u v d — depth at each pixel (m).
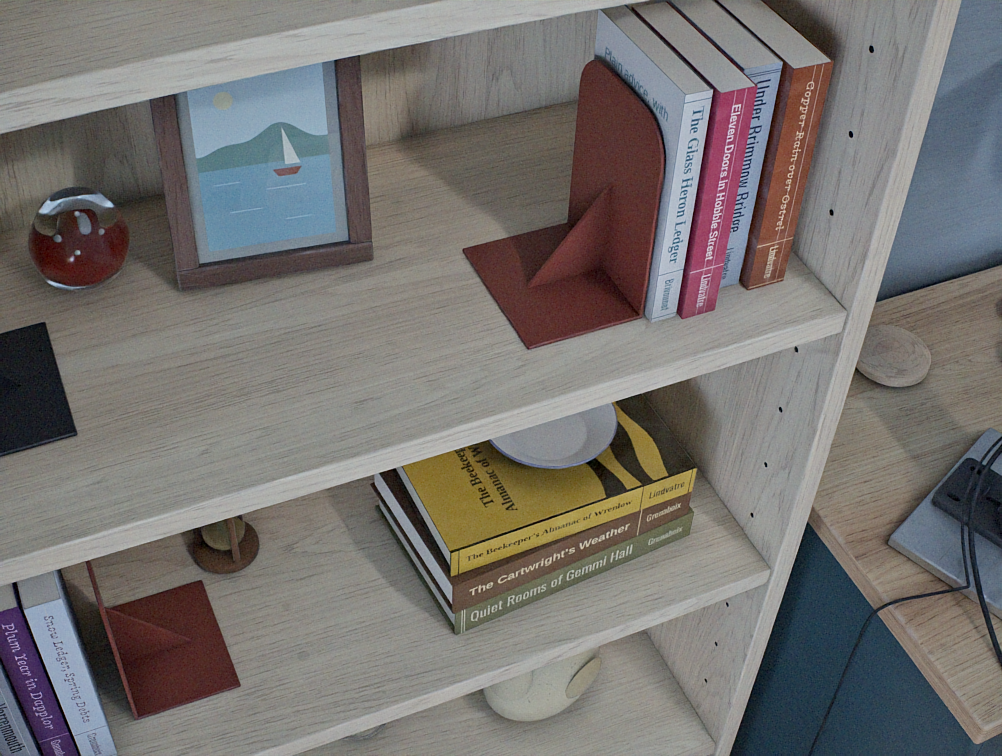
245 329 0.867
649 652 1.392
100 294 0.886
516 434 1.066
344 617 1.059
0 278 0.894
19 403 0.807
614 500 1.037
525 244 0.936
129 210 0.952
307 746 0.990
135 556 1.092
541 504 1.026
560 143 1.032
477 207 0.969
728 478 1.141
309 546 1.108
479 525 1.009
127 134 0.922
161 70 0.564
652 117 0.797
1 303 0.876
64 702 0.891
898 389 1.373
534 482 1.041
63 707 0.894
